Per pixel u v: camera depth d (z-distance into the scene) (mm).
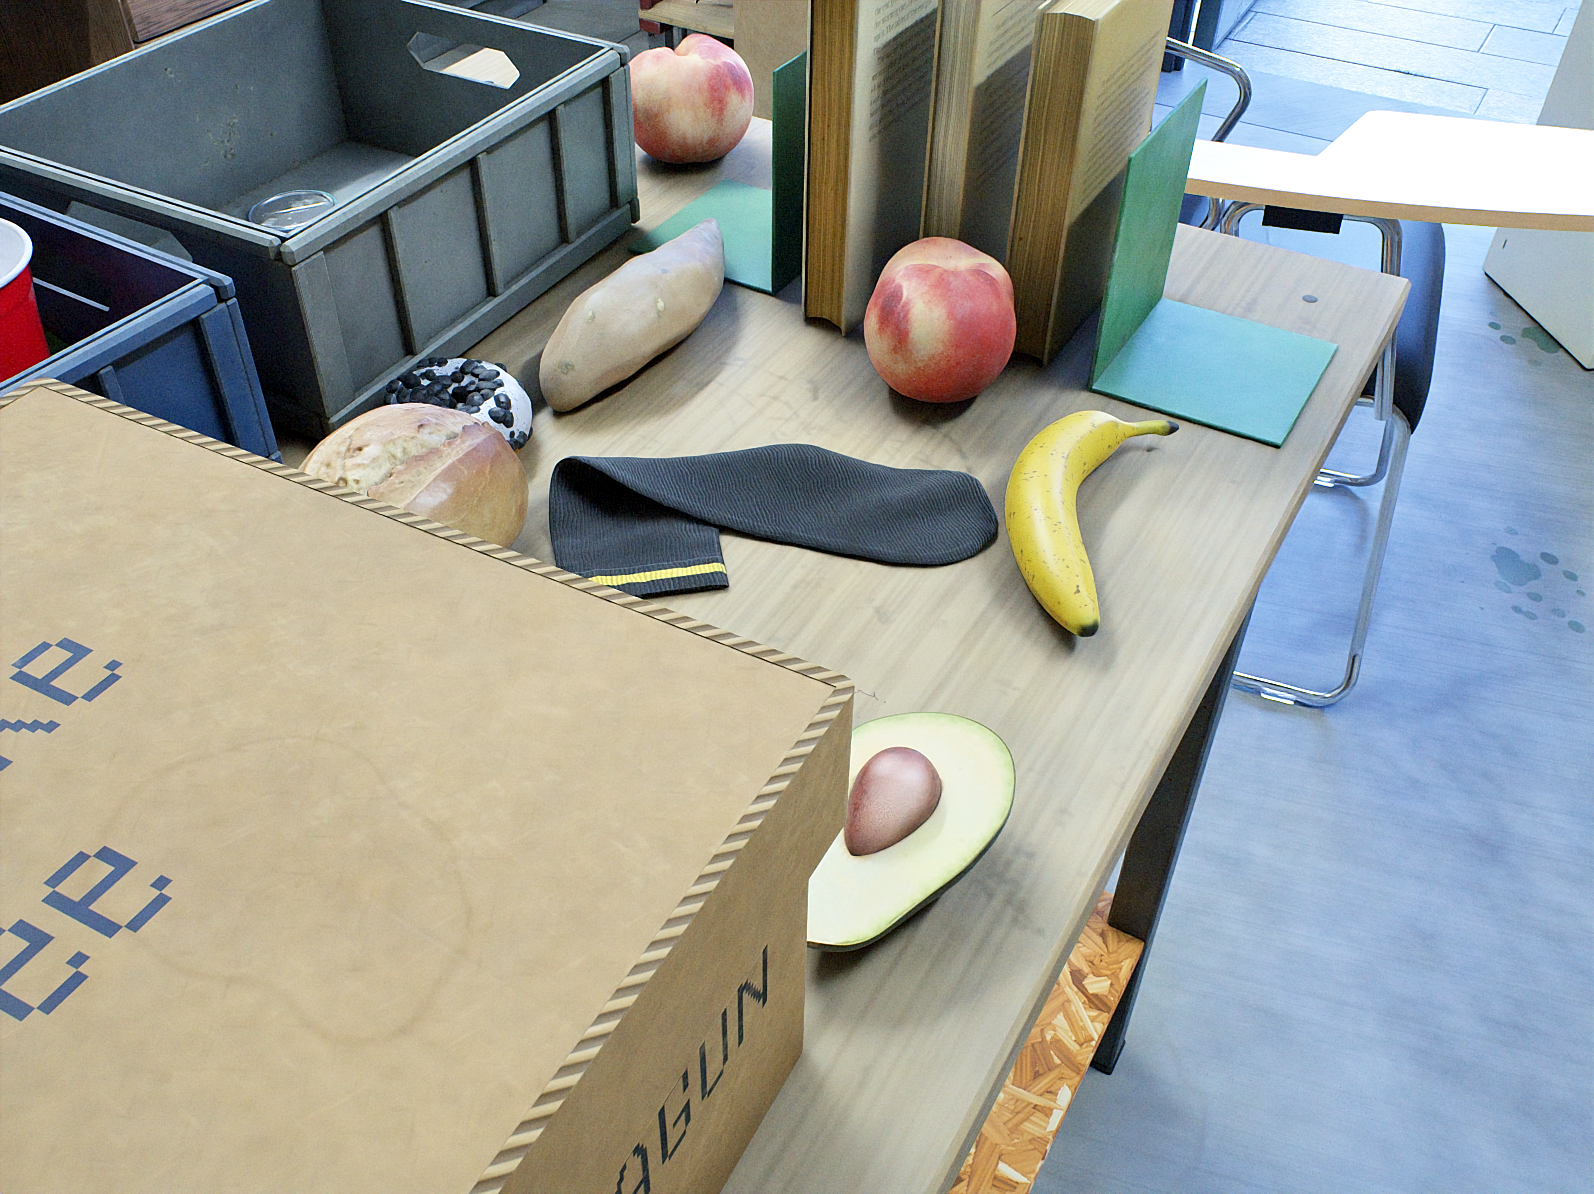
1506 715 1841
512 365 837
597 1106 320
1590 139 1458
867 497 734
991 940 543
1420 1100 1440
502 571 429
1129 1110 1427
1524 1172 1387
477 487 642
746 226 964
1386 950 1572
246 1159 292
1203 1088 1446
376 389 779
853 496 736
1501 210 1332
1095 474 764
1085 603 650
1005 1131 1170
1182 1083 1449
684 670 399
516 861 348
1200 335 866
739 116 1005
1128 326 848
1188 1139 1405
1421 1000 1526
